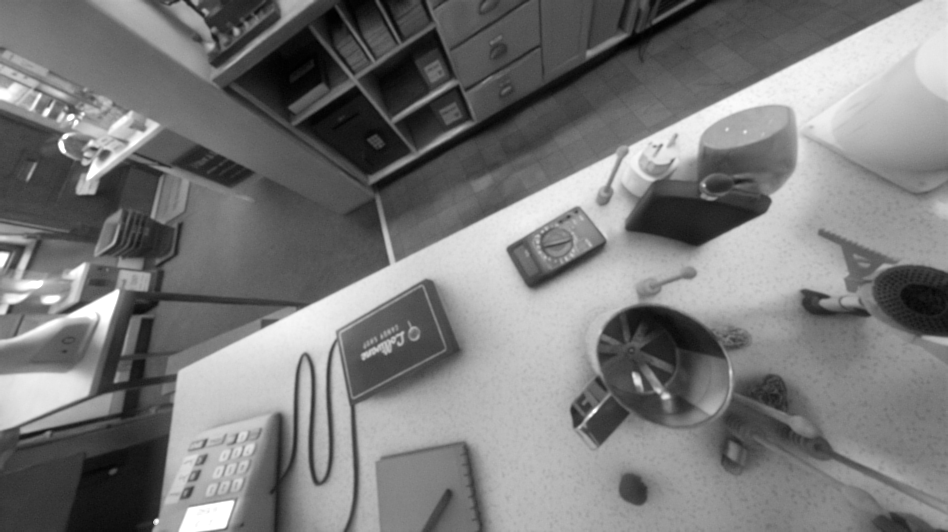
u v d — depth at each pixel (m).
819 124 0.282
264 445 0.360
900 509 0.195
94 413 1.680
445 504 0.274
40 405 0.804
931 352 0.166
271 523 0.338
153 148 1.555
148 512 0.560
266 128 1.091
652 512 0.237
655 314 0.256
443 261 0.389
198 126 0.996
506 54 1.189
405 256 1.511
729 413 0.240
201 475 0.365
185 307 2.055
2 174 1.988
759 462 0.225
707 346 0.206
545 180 1.367
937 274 0.174
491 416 0.304
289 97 1.126
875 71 0.285
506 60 1.216
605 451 0.261
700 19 1.361
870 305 0.182
